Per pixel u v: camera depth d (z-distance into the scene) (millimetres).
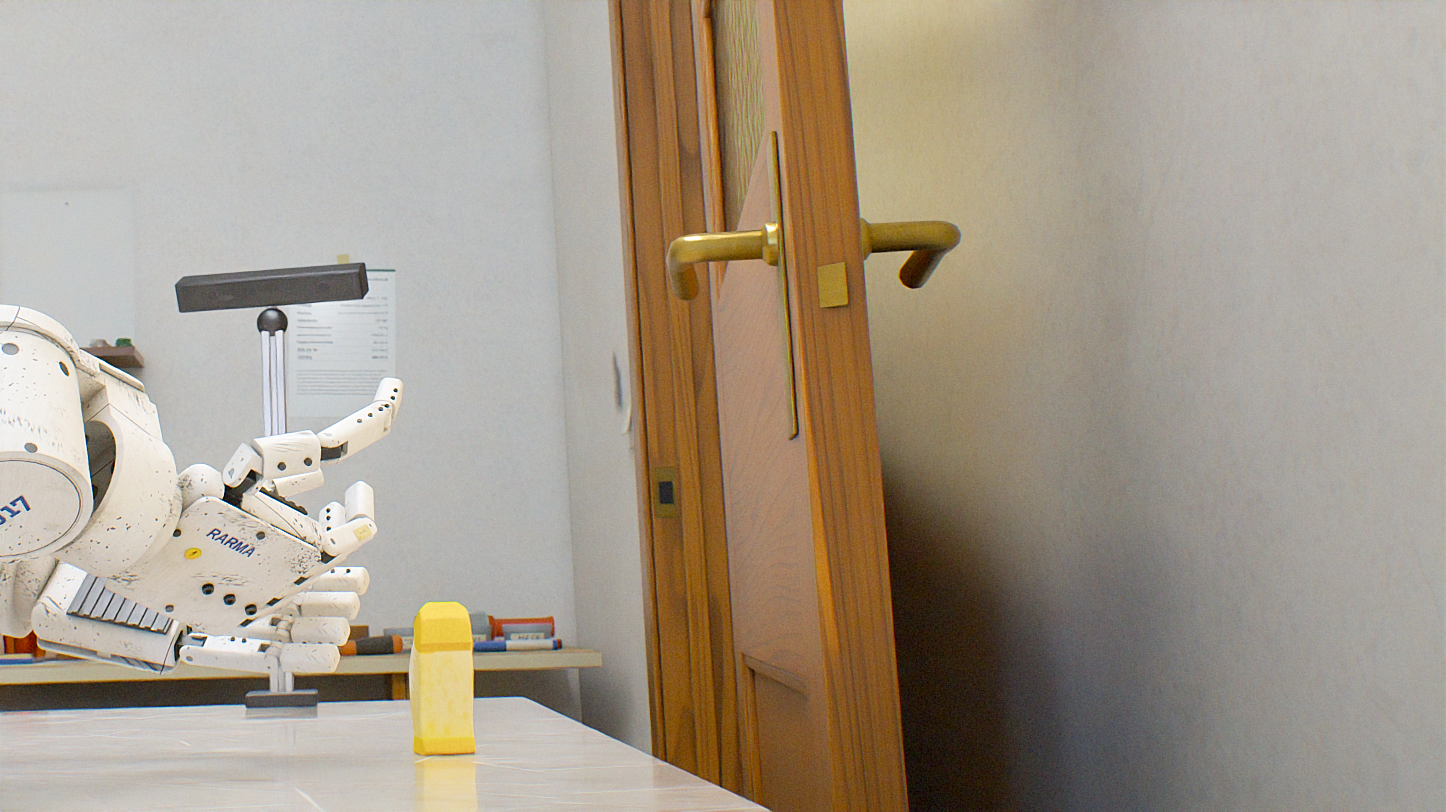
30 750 1185
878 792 983
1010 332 1289
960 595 1412
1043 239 1223
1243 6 945
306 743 1175
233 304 1758
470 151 3986
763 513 1375
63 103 4020
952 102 1394
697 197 2900
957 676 1425
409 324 3925
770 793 1633
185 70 4028
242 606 997
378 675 3803
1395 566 825
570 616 3816
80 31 4047
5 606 1085
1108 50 1111
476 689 3795
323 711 1569
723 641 2785
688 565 2795
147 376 3916
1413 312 805
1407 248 808
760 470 1380
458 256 3947
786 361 1073
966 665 1404
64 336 932
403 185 3976
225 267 3953
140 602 980
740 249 1092
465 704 1055
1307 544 900
